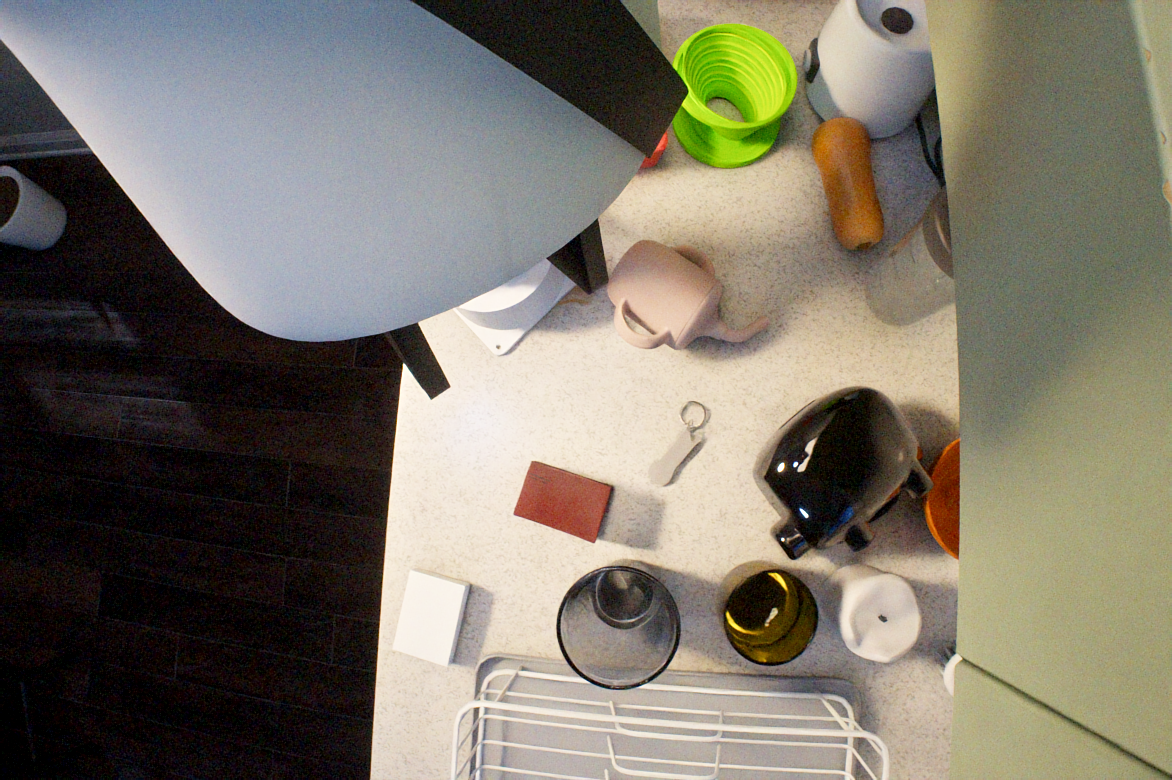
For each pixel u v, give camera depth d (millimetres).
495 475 597
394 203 61
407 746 558
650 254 546
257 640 1495
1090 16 75
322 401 1590
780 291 601
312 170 56
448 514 595
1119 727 64
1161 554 61
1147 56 65
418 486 603
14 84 1480
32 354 1725
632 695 546
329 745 1430
